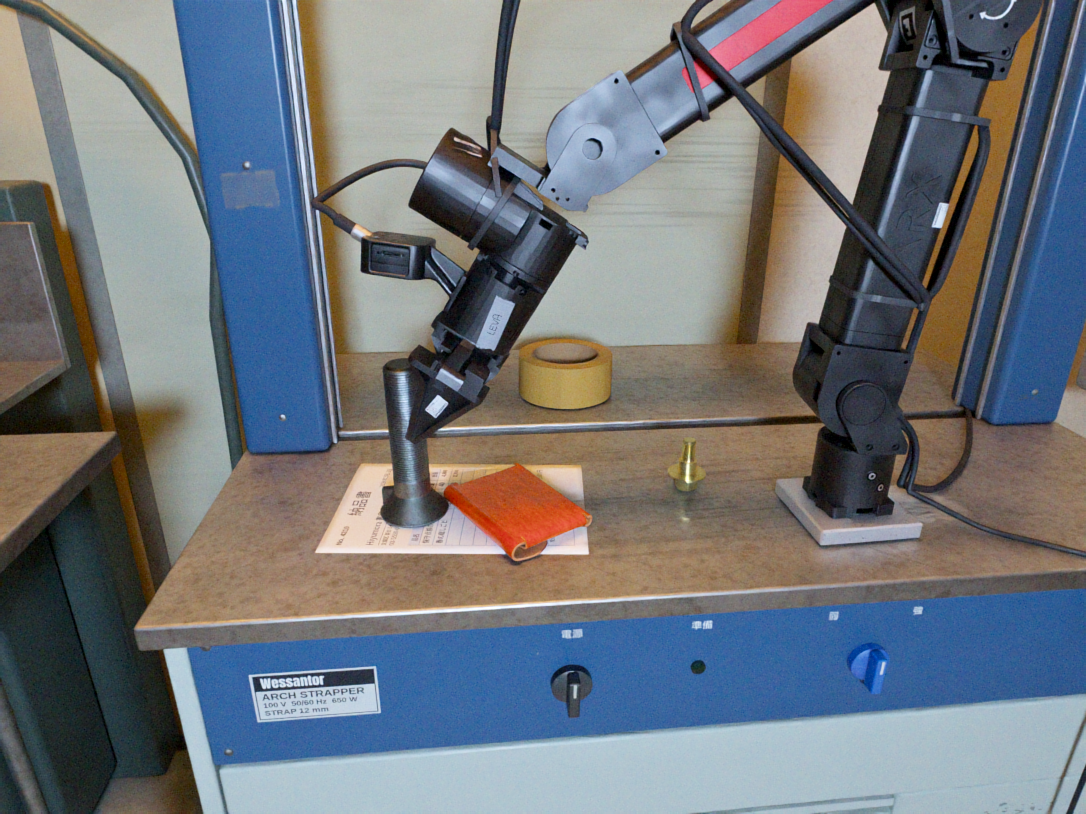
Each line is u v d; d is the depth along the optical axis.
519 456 0.712
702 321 1.067
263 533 0.581
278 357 0.671
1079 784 0.634
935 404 0.848
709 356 0.999
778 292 1.063
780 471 0.689
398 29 0.880
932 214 0.493
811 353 0.576
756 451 0.728
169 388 1.016
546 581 0.527
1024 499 0.645
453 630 0.506
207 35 0.568
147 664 1.090
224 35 0.569
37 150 0.886
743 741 0.604
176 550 1.114
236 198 0.615
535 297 0.520
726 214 1.011
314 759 0.564
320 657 0.525
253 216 0.622
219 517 0.602
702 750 0.603
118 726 1.093
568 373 0.801
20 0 0.770
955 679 0.606
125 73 0.806
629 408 0.826
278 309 0.655
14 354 0.800
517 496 0.602
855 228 0.489
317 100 0.899
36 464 0.579
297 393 0.687
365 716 0.550
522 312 0.522
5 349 0.796
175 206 0.927
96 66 0.859
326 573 0.533
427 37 0.887
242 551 0.557
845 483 0.573
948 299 1.098
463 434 0.771
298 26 0.621
